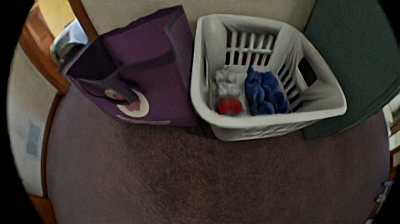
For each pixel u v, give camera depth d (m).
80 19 0.183
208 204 0.293
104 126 0.431
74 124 0.439
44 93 0.343
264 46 0.434
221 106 0.389
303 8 0.232
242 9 0.299
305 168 0.310
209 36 0.357
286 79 0.393
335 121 0.214
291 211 0.237
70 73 0.168
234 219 0.259
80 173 0.301
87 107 0.493
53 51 0.659
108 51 0.329
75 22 0.674
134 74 0.163
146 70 0.158
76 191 0.239
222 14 0.302
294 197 0.264
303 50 0.274
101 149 0.377
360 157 0.228
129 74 0.159
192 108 0.300
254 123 0.138
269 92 0.390
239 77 0.511
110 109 0.318
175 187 0.322
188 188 0.321
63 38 0.671
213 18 0.308
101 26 0.272
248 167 0.344
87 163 0.336
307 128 0.359
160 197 0.303
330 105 0.190
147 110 0.295
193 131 0.413
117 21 0.283
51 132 0.400
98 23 0.253
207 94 0.276
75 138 0.394
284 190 0.287
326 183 0.251
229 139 0.346
